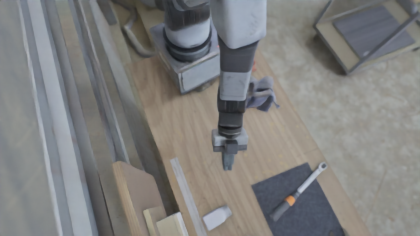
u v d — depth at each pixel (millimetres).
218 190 807
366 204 1617
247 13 305
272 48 2081
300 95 1915
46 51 495
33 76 385
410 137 1813
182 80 757
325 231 767
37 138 197
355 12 2111
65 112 451
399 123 1854
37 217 161
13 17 236
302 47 2097
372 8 2113
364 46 1949
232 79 430
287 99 948
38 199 169
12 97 185
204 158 847
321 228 770
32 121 199
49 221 172
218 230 761
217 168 835
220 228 763
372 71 2028
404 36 2004
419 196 1649
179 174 821
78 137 507
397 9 2144
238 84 444
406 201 1634
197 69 756
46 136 353
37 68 408
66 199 379
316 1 2313
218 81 967
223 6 293
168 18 617
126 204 394
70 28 544
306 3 2298
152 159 1411
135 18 2099
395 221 1582
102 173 426
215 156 851
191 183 813
